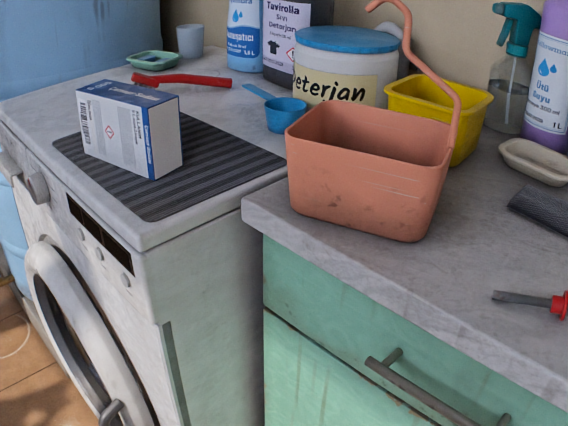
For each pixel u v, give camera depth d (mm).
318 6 771
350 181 442
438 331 389
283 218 489
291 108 717
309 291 546
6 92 983
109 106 549
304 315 570
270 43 847
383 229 455
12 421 1145
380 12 872
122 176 571
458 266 429
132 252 493
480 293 398
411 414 498
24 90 986
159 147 549
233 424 751
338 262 447
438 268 427
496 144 668
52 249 757
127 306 587
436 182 416
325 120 541
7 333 1428
